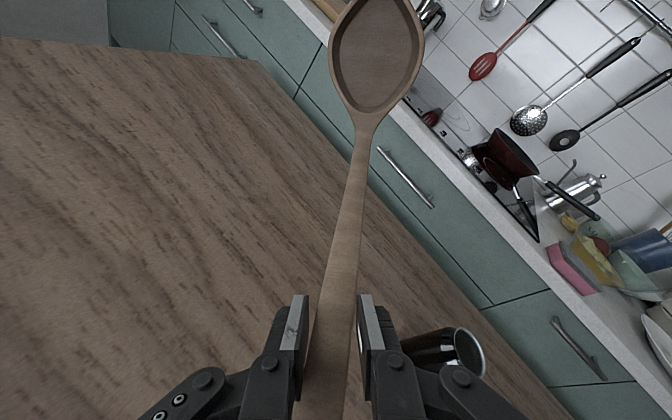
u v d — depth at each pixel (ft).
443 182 2.007
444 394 0.239
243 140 1.571
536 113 2.804
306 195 1.603
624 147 2.685
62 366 0.701
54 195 0.904
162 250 0.993
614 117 2.647
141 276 0.911
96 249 0.884
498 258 1.985
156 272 0.942
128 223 0.981
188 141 1.344
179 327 0.889
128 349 0.790
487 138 2.936
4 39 1.116
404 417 0.199
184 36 3.068
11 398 0.630
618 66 2.510
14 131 0.946
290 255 1.295
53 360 0.699
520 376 1.758
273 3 2.258
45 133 0.998
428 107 2.232
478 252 2.055
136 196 1.051
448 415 0.234
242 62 2.059
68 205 0.910
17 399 0.634
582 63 2.634
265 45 2.467
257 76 2.064
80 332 0.755
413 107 1.972
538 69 2.831
